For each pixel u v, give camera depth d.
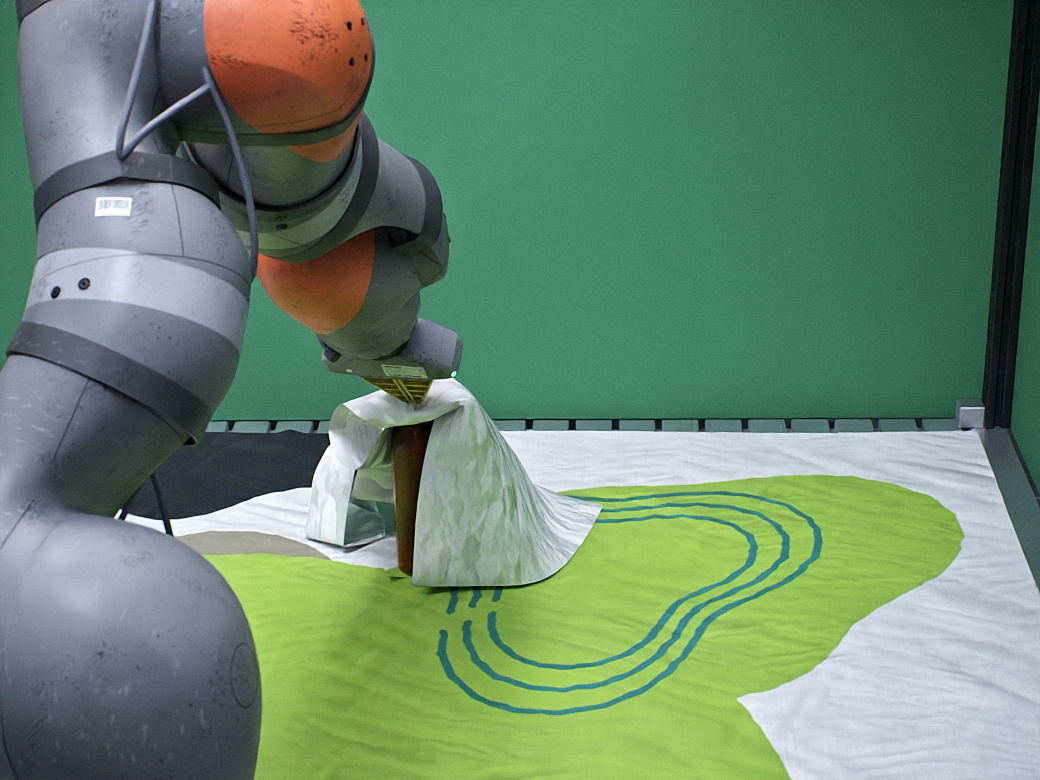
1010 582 2.004
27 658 1.113
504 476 1.984
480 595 2.004
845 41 2.184
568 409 2.379
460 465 1.946
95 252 1.205
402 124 2.242
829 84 2.204
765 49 2.191
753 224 2.275
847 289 2.303
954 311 2.309
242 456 2.310
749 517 2.144
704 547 2.085
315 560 2.078
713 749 1.748
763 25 2.180
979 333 2.319
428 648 1.913
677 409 2.373
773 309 2.316
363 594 2.011
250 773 1.204
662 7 2.176
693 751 1.746
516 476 2.026
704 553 2.073
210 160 1.428
